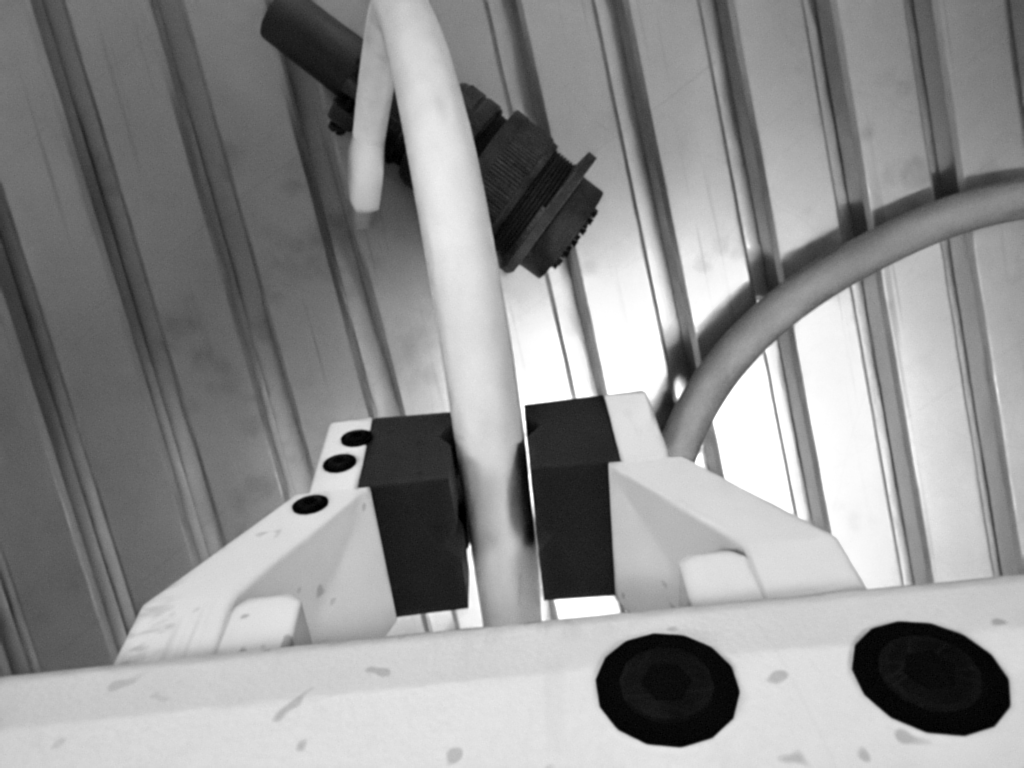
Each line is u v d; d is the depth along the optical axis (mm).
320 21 227
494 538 101
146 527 262
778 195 268
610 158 262
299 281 257
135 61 246
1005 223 276
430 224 96
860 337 278
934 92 275
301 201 255
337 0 249
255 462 263
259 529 84
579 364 281
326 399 263
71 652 265
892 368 280
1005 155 273
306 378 261
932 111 279
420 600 98
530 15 254
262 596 78
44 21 249
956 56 268
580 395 282
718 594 69
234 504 264
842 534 284
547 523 94
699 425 257
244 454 262
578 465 90
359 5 249
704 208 266
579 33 256
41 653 264
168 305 255
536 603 111
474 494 99
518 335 266
